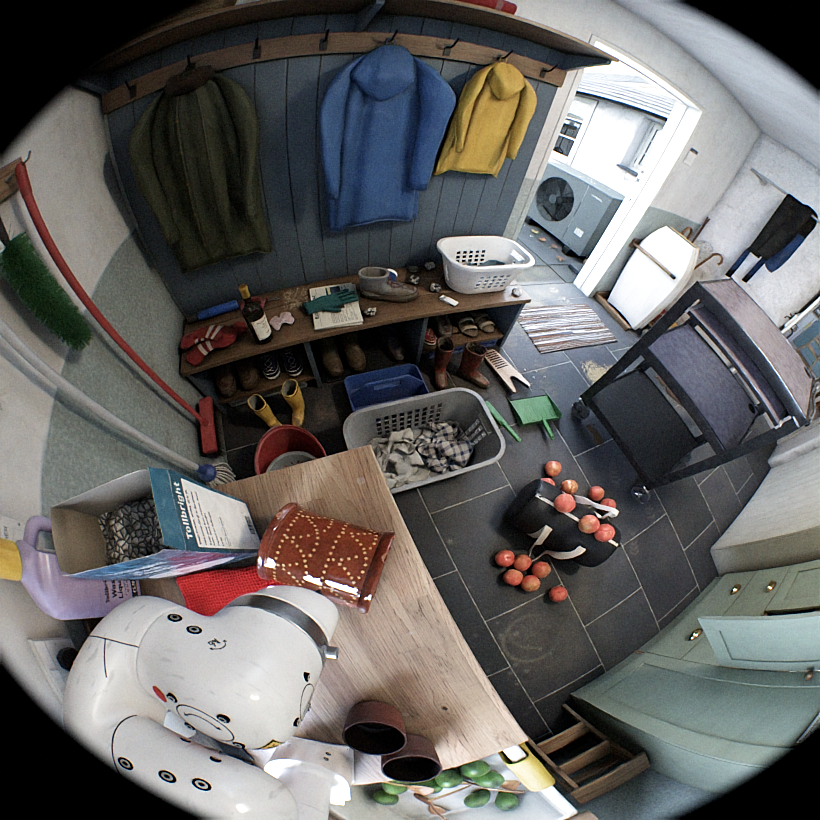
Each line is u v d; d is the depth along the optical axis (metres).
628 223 1.646
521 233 2.749
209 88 0.277
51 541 0.203
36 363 0.223
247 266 1.061
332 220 0.991
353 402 1.454
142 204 0.558
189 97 0.269
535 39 0.346
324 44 0.296
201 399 1.071
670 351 1.133
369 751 0.187
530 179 1.125
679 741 0.247
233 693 0.063
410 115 0.649
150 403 0.736
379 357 1.681
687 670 0.625
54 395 0.312
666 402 1.612
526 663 0.992
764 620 0.389
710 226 1.638
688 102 0.591
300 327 1.155
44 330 0.276
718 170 1.089
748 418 1.037
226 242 0.838
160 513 0.191
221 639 0.093
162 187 0.515
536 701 0.875
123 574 0.187
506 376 1.700
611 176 2.219
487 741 0.251
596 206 2.084
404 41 0.353
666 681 0.638
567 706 0.834
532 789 0.174
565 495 1.118
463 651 0.349
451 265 1.232
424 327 1.410
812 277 1.001
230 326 1.096
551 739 0.620
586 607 1.155
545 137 0.893
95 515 0.223
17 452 0.184
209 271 0.985
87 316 0.435
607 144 1.983
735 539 1.219
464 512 1.338
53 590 0.114
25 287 0.164
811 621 0.229
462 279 1.273
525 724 0.793
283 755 0.156
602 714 0.643
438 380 1.610
